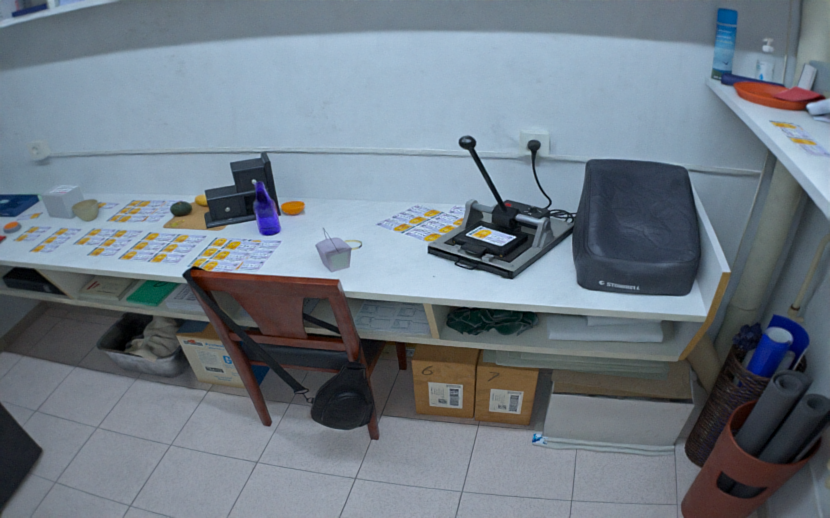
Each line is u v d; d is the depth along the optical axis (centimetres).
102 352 247.2
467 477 184.0
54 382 228.5
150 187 213.5
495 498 175.4
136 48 174.7
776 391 124.3
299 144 189.6
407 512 172.1
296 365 184.2
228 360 215.5
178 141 197.2
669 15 138.5
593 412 183.4
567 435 194.3
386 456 193.8
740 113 118.2
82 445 196.6
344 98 175.7
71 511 167.7
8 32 176.1
